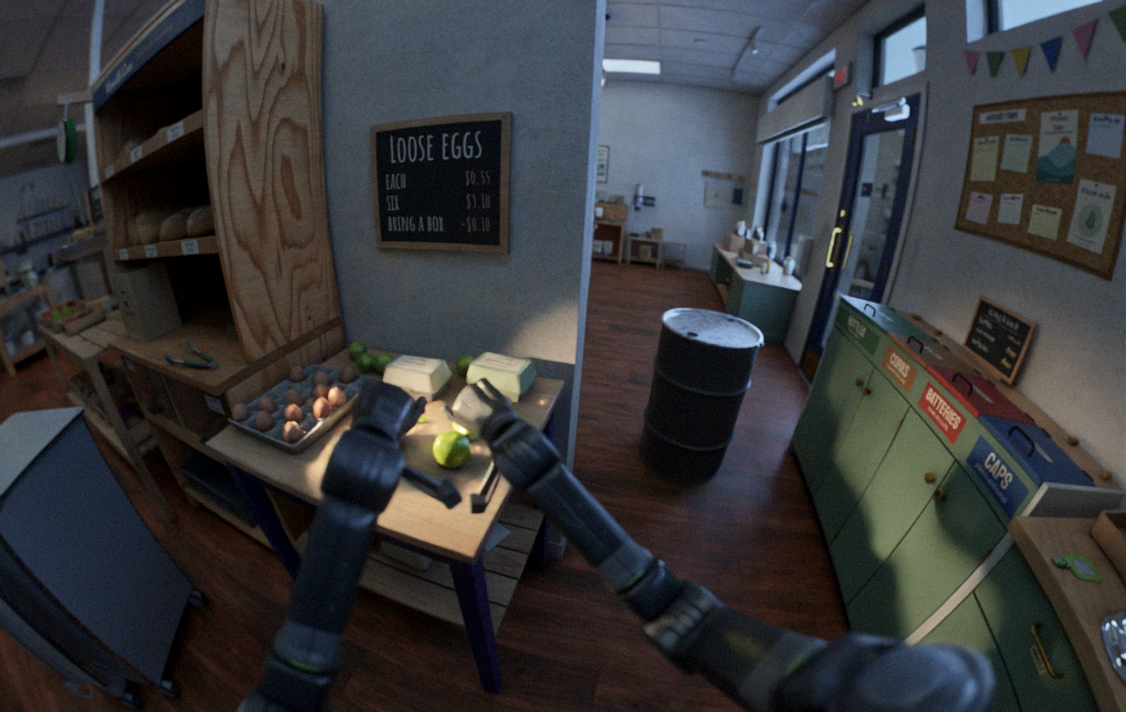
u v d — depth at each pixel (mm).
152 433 1222
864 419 1276
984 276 1005
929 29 1021
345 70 799
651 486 1804
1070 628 212
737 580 1321
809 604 1186
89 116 1093
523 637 1129
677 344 1599
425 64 760
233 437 727
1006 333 838
